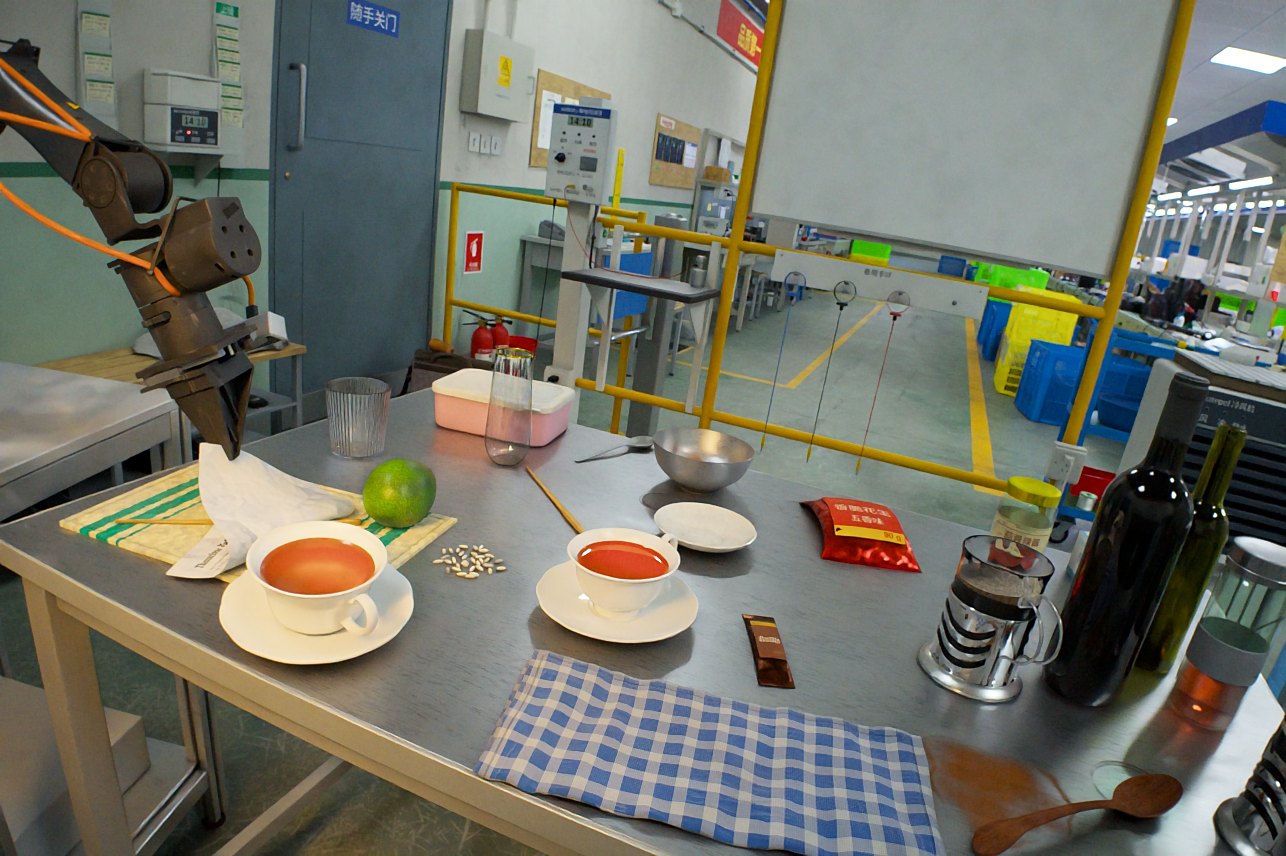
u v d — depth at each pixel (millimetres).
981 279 12920
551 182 2345
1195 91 7840
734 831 479
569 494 951
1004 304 8213
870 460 3767
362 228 3099
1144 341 2947
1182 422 593
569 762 511
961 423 4772
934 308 2113
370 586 600
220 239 637
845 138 2117
